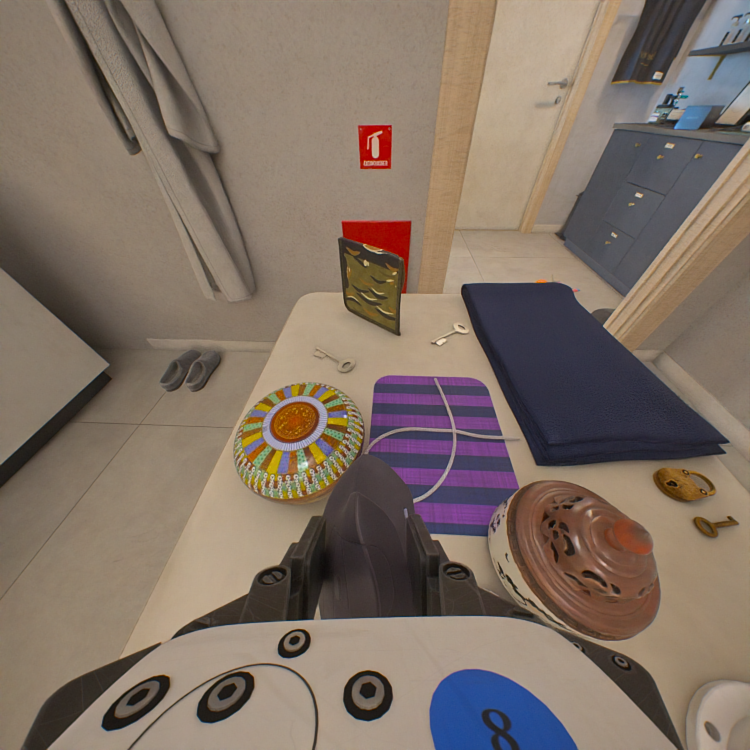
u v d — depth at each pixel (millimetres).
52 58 667
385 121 724
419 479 311
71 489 923
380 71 657
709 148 1273
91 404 1184
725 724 182
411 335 504
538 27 1752
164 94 616
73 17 549
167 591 249
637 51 1707
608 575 165
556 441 322
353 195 859
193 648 52
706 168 1283
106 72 568
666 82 1854
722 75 1542
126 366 1354
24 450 985
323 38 623
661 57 1724
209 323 1293
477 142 2195
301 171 818
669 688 200
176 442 1046
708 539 267
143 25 544
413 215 894
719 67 1558
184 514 862
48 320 992
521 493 236
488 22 587
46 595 723
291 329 534
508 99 2003
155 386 1256
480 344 482
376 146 763
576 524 184
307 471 245
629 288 1681
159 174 698
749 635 219
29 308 939
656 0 1572
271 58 650
